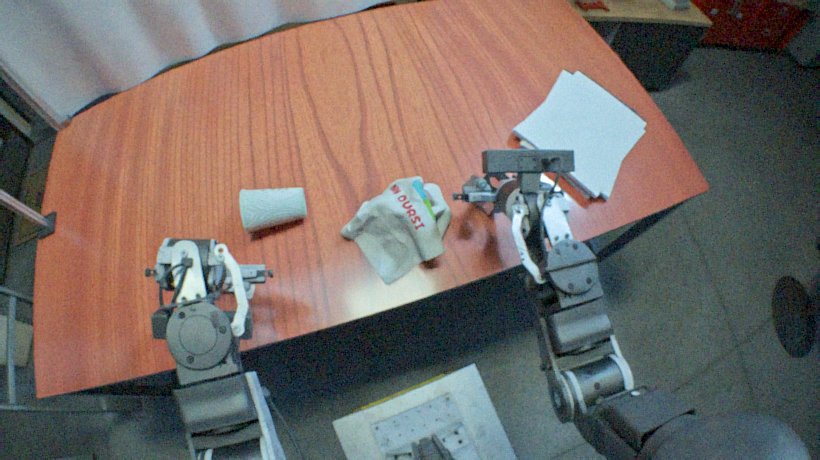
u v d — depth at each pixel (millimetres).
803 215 1524
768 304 1321
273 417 1209
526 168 442
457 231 651
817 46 1857
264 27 860
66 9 533
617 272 1408
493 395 1240
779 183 1611
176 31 750
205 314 303
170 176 701
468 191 534
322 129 737
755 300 1334
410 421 782
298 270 624
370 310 599
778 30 1854
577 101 735
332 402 1235
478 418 790
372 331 1333
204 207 672
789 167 1667
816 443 1007
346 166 702
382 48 833
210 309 306
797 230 1483
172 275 321
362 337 1324
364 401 1237
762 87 1974
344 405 1231
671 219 1502
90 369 544
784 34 2051
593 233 649
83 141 755
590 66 827
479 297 1378
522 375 1265
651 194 683
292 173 697
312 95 774
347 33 858
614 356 354
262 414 307
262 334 582
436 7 905
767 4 1567
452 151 714
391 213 592
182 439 1158
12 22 486
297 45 845
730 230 1481
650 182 694
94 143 750
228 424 281
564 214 412
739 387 1181
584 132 701
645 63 1524
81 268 622
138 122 767
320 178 692
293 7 839
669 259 1426
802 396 1118
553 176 695
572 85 754
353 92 775
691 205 1533
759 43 2011
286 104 766
